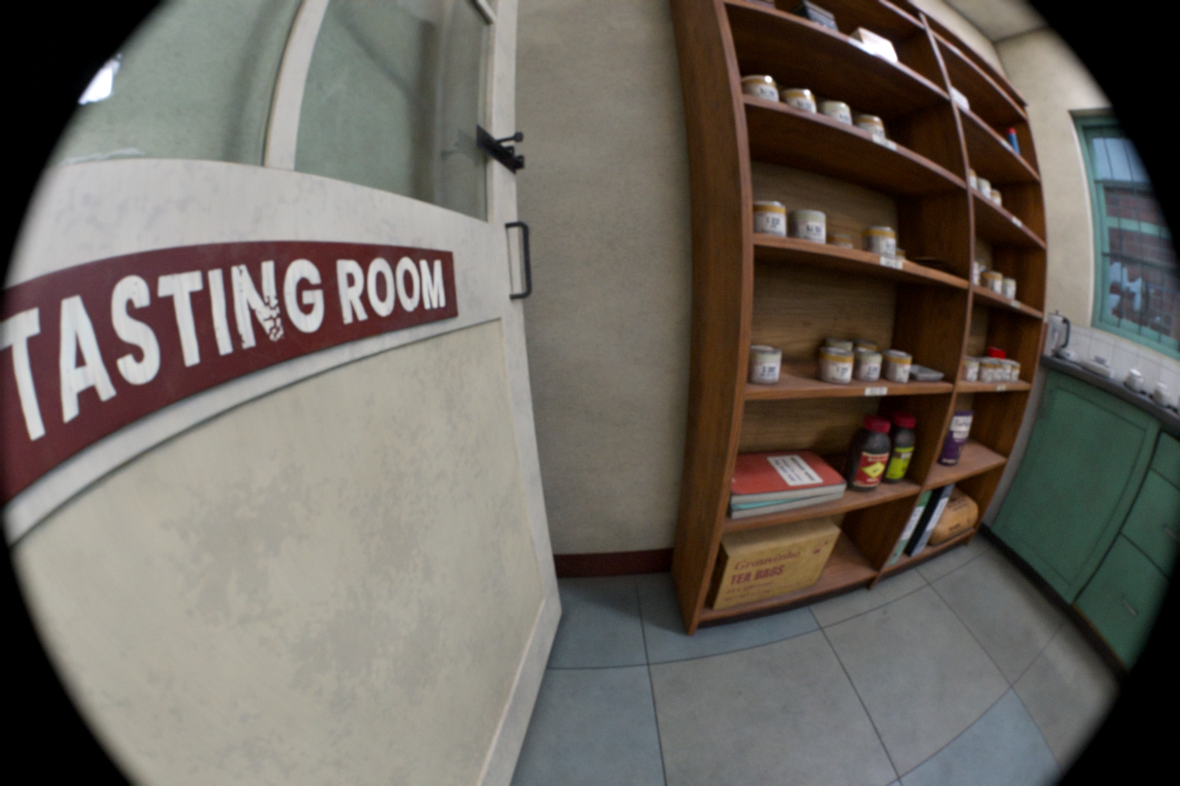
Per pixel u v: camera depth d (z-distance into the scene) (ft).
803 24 0.946
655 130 2.023
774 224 1.575
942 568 2.654
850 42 0.943
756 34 1.195
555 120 1.979
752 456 2.792
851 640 2.271
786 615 2.779
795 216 1.635
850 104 1.715
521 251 2.366
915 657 1.789
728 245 1.723
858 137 1.280
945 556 2.806
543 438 2.934
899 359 1.897
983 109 1.110
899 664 1.806
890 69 1.018
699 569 2.525
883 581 2.829
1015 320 2.040
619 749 1.731
